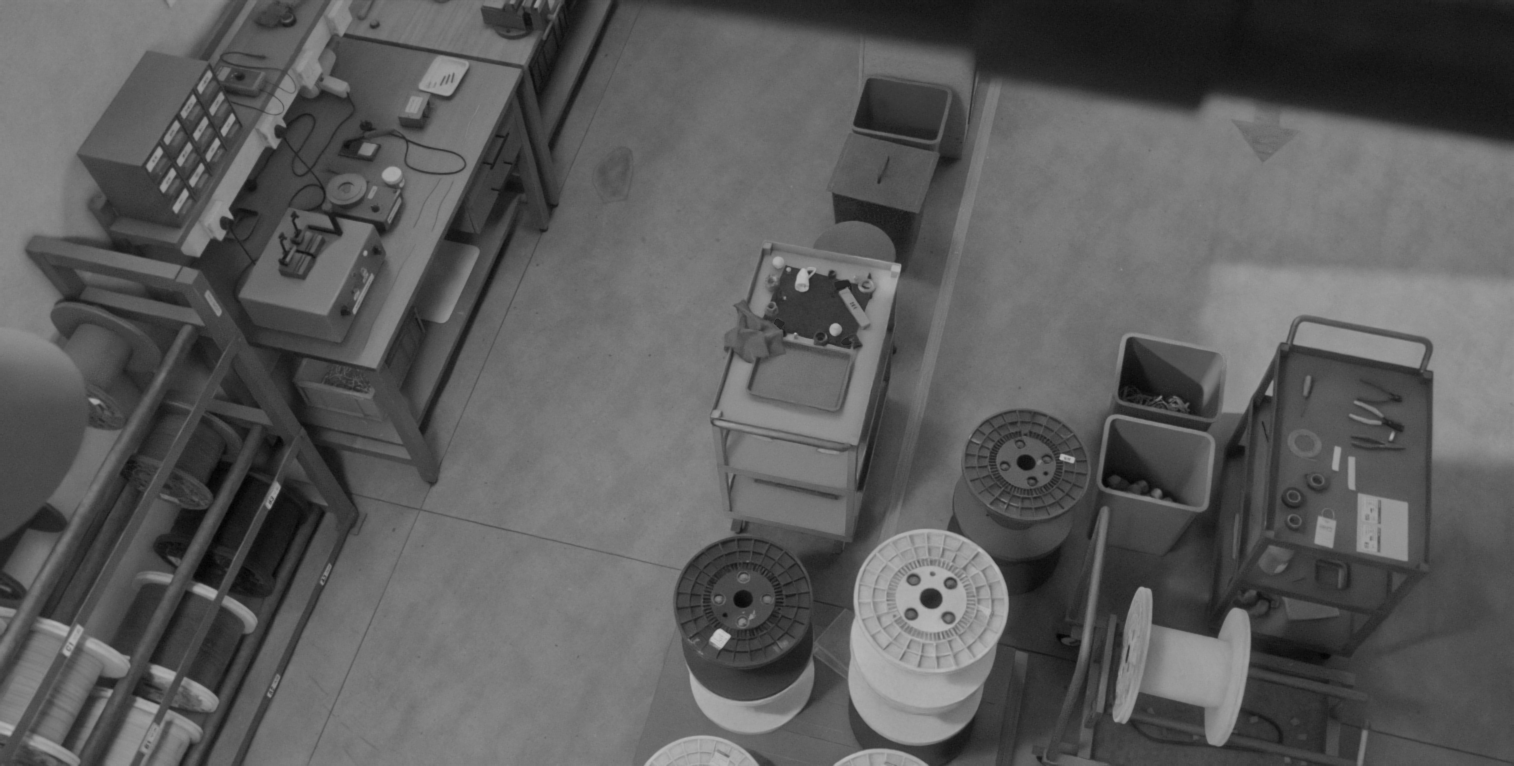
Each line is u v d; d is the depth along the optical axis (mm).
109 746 3965
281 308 4096
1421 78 375
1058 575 4678
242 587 4536
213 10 4239
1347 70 379
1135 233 5439
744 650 3771
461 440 5008
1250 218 5466
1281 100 392
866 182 5031
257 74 4151
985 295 5297
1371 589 4130
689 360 5169
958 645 3463
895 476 4890
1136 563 4695
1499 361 5089
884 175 5046
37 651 3574
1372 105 385
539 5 4733
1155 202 5519
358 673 4548
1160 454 4592
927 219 5498
